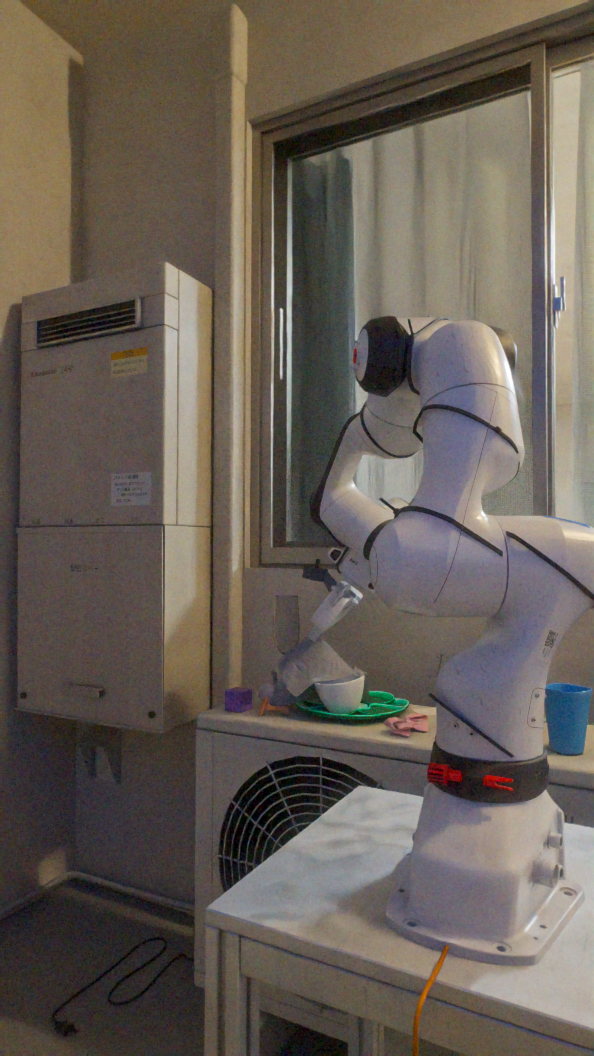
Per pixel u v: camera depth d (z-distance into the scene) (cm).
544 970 56.0
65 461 164.8
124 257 189.0
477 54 146.0
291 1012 118.3
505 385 75.0
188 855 174.4
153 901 179.4
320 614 122.8
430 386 77.1
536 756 68.0
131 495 154.7
